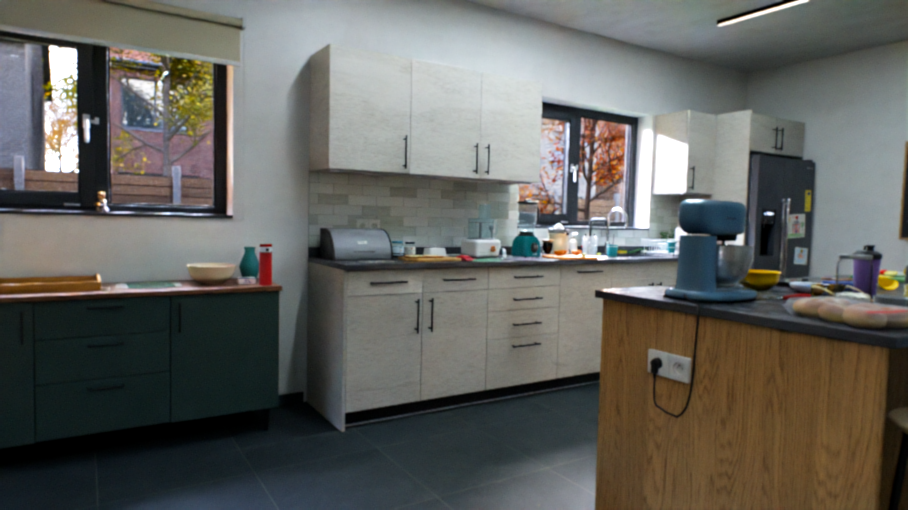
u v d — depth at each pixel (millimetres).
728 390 1831
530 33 4485
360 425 3329
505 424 3403
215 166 3526
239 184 3432
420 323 3443
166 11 3137
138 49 3096
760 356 1743
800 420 1649
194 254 3328
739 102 5932
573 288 4073
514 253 4186
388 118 3524
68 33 2940
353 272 3200
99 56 3170
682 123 5048
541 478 2705
